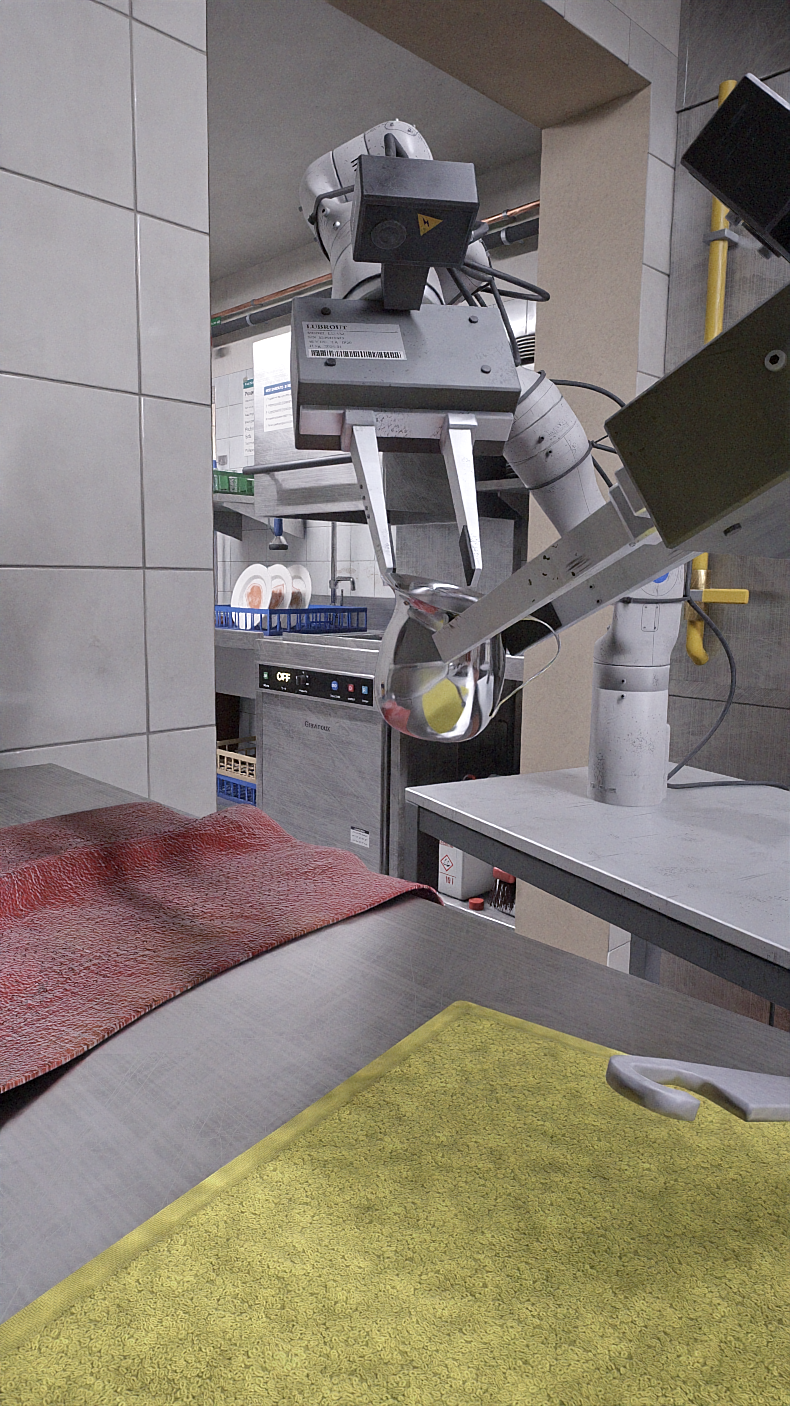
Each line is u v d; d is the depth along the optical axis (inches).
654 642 42.12
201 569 45.10
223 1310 10.02
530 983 18.54
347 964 19.33
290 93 106.72
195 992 17.94
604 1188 12.11
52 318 38.54
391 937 20.80
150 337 41.76
